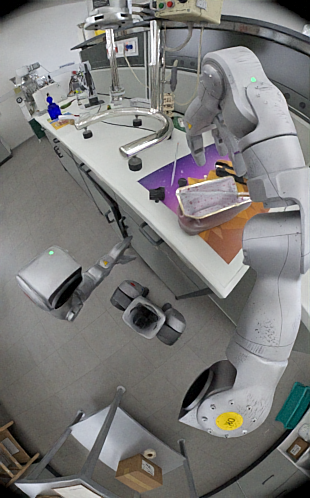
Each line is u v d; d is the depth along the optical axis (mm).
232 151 155
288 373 855
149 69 567
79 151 570
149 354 1027
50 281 134
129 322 403
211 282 353
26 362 928
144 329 386
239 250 384
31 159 2066
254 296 126
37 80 1341
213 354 1010
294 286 98
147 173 496
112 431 592
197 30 230
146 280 1251
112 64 268
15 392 775
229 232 405
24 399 762
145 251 907
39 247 1370
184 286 702
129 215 664
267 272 119
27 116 1693
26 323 1075
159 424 774
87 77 644
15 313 1101
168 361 1003
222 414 78
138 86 742
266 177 91
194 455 599
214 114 131
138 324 366
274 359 82
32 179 1812
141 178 484
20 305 1136
